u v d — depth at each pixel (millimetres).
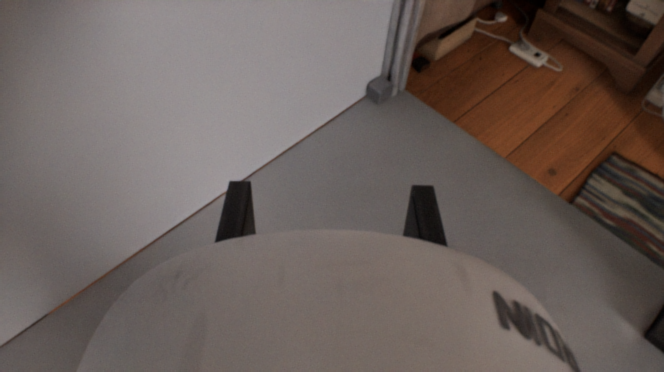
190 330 59
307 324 57
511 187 453
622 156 1512
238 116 382
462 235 420
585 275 404
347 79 466
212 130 370
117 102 292
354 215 426
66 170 295
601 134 1562
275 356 54
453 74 1689
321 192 439
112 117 296
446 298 62
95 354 65
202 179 398
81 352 348
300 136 468
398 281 63
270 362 53
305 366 53
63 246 332
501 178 458
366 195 439
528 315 67
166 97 317
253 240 71
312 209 428
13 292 324
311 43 392
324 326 57
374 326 57
